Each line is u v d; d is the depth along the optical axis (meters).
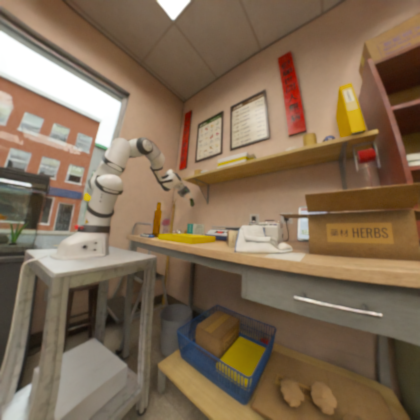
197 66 1.620
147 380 0.576
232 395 0.512
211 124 1.672
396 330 0.228
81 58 1.124
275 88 1.235
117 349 0.866
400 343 0.512
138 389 0.547
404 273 0.224
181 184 1.276
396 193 0.308
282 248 0.496
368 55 0.650
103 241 0.611
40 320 0.833
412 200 0.302
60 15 0.997
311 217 0.473
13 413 0.425
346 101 0.660
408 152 0.644
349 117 0.644
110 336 1.000
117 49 1.382
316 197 0.415
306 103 1.045
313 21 1.089
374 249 0.356
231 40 1.334
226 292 1.185
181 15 1.140
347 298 0.290
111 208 0.669
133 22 1.183
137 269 0.597
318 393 0.444
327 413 0.403
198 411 0.562
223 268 0.510
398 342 0.526
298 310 0.345
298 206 0.973
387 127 0.561
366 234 0.374
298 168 1.014
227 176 1.271
